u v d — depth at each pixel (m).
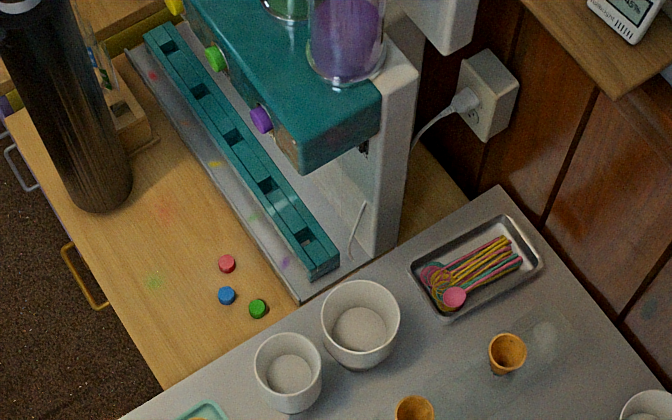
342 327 1.381
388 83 1.170
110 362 2.358
